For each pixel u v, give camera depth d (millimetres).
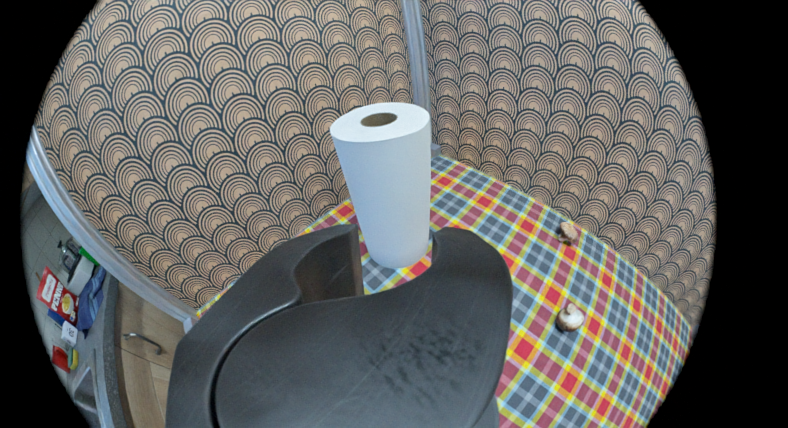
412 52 382
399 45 365
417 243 320
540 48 205
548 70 221
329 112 362
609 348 155
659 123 86
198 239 306
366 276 358
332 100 352
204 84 205
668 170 98
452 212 417
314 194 435
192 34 150
